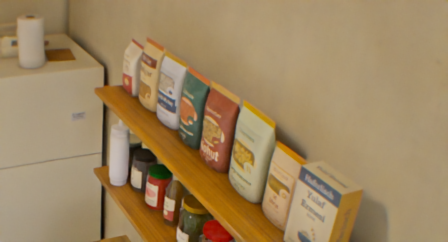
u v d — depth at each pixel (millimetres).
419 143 1029
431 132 994
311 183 1153
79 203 2843
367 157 1175
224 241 1575
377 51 1076
